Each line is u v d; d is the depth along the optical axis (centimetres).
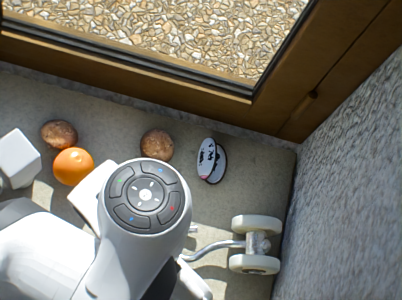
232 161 97.4
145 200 59.2
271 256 94.4
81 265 60.3
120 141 95.5
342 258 70.4
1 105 94.1
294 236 90.6
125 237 58.3
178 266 73.6
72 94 96.3
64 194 92.0
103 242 59.2
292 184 99.2
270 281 93.3
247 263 87.3
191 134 97.6
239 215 95.3
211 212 94.7
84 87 99.1
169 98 95.0
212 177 95.8
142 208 58.7
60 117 95.0
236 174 97.0
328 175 83.1
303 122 92.4
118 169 60.5
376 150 69.4
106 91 99.5
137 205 58.8
